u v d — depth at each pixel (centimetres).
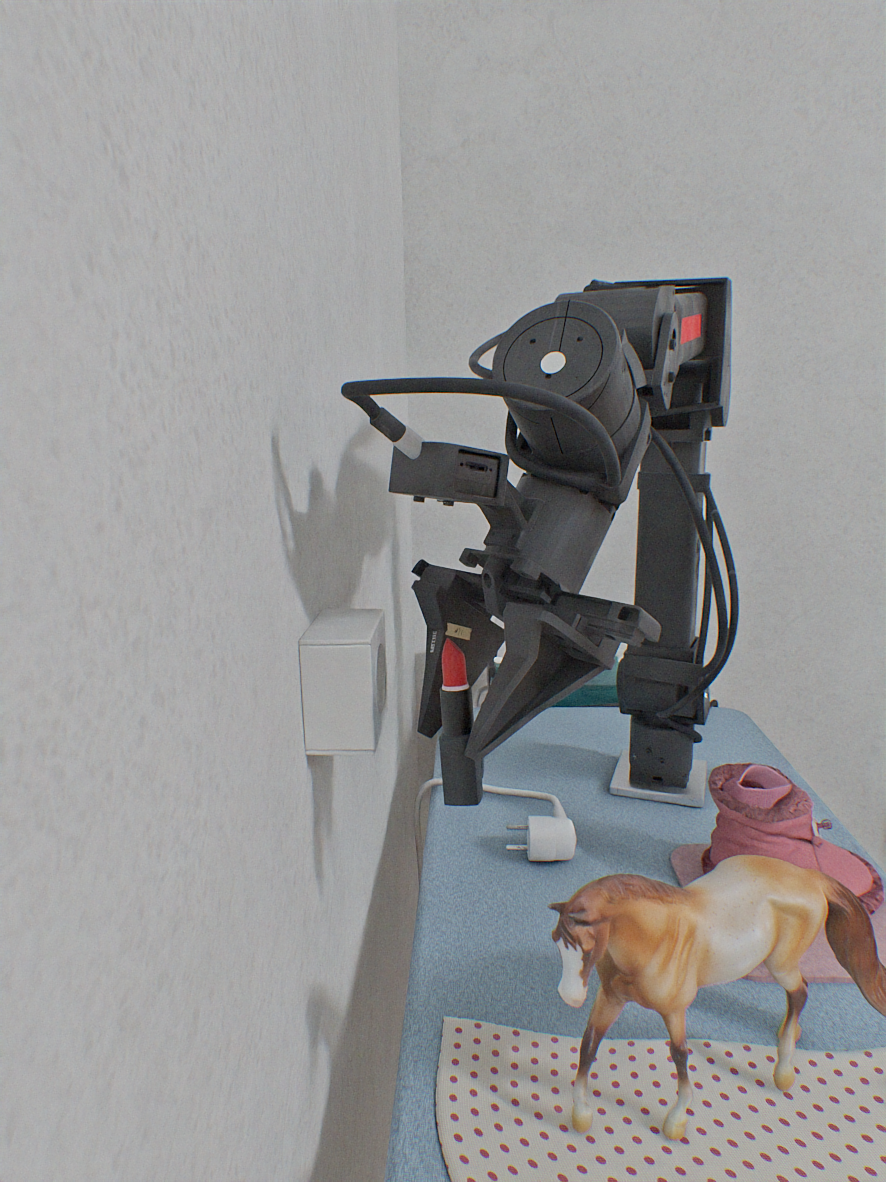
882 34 95.9
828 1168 38.9
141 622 22.3
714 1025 48.0
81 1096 18.7
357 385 33.9
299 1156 40.8
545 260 103.2
